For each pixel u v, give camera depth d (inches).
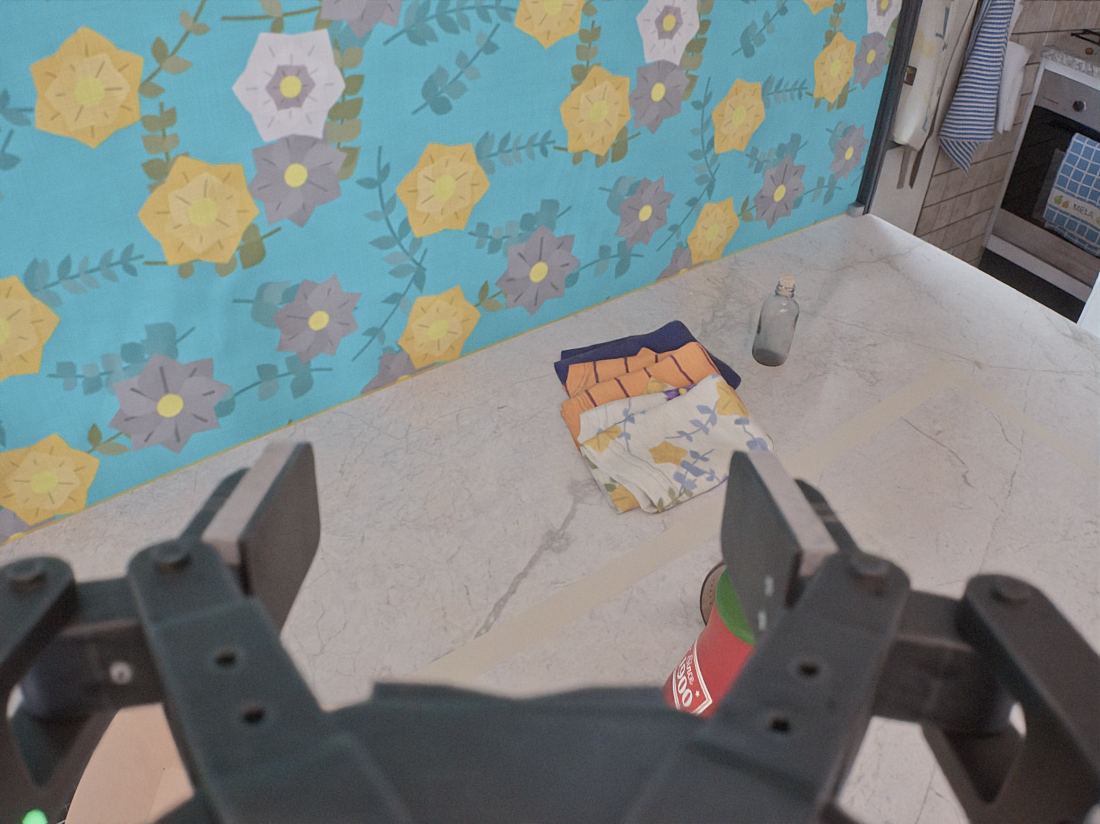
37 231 20.26
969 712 3.77
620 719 3.02
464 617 23.40
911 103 64.93
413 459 28.49
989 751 3.71
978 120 76.44
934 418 30.95
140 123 20.46
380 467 28.14
